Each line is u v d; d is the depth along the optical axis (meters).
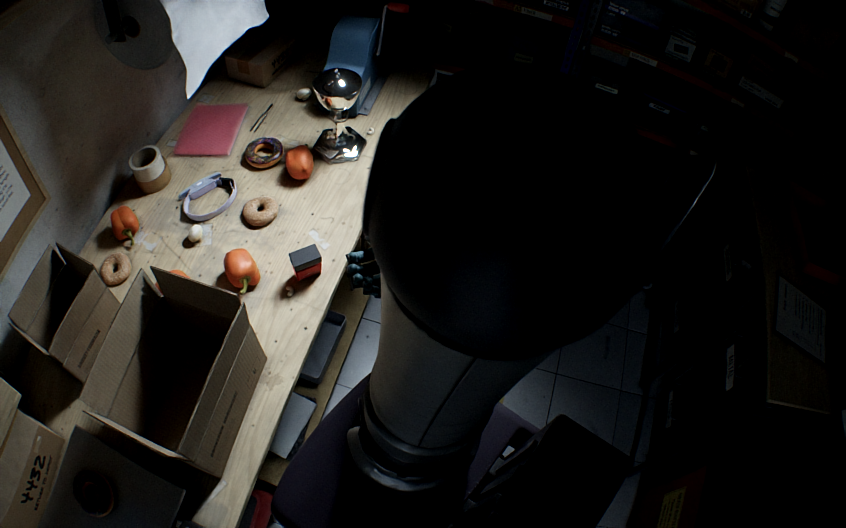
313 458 0.545
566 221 0.123
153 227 1.185
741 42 1.829
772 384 0.960
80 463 0.795
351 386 1.903
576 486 0.401
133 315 0.812
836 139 1.333
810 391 0.943
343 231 1.213
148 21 0.831
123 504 0.767
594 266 0.128
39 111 0.839
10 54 0.685
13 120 0.762
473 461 0.555
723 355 1.583
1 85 0.692
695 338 1.564
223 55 1.562
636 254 0.134
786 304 1.088
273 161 1.295
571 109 0.128
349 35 1.327
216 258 1.149
